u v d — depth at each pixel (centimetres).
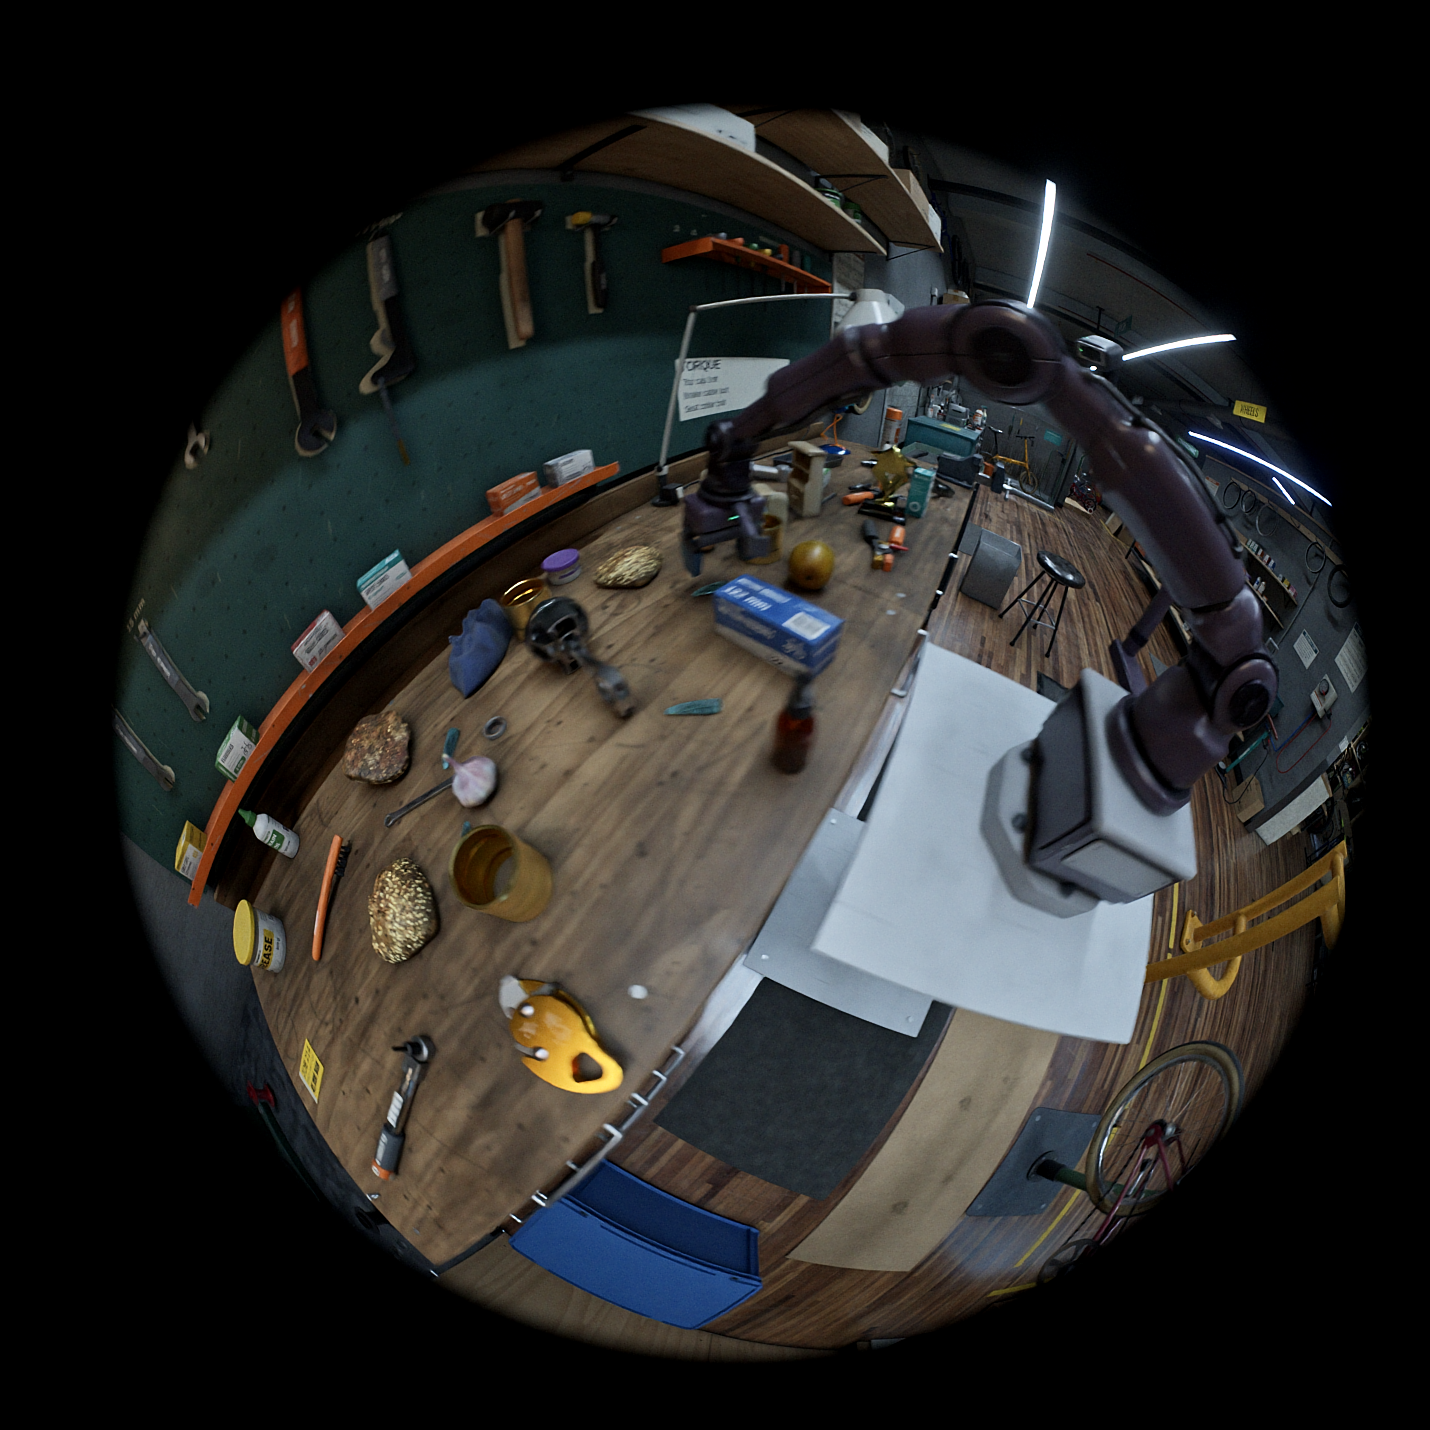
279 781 28.8
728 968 26.7
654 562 56.4
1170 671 18.5
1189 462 5.9
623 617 51.7
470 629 47.2
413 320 14.6
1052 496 368.5
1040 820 30.9
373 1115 10.9
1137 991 21.9
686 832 33.5
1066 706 32.4
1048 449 346.0
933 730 46.4
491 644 45.0
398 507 34.2
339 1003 18.3
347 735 40.6
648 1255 23.5
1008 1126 54.8
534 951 26.6
